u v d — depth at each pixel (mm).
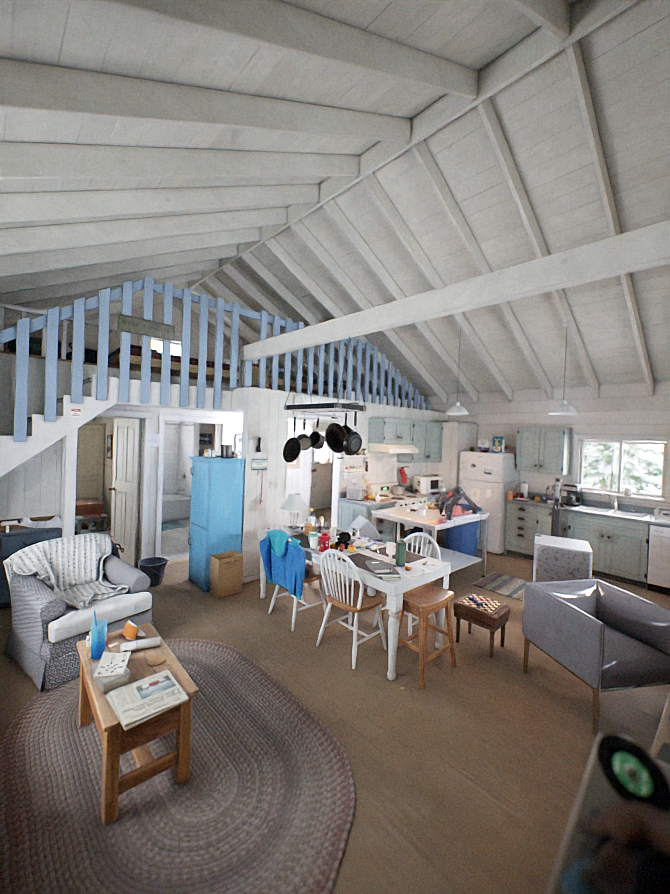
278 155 3298
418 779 2053
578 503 5802
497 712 2586
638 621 2704
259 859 1630
